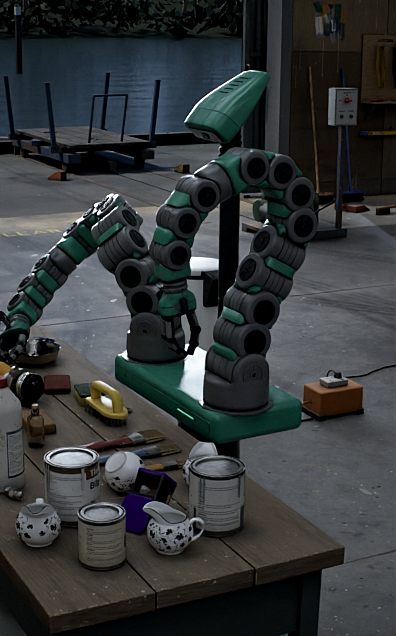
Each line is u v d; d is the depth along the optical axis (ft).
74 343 20.509
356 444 15.910
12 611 7.294
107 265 10.096
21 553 6.858
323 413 16.791
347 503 13.990
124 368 10.177
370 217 33.392
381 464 15.208
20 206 34.454
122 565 6.736
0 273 25.788
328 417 16.959
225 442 8.945
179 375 9.770
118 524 6.623
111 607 6.316
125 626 6.556
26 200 35.530
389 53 36.110
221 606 6.844
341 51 35.338
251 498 7.688
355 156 36.584
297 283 25.191
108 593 6.403
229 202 9.401
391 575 12.170
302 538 7.104
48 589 6.432
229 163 8.442
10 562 6.747
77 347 20.272
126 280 10.019
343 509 13.820
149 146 42.720
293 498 14.128
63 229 30.934
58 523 6.940
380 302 23.666
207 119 9.044
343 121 29.437
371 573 12.217
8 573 6.796
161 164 43.965
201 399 9.165
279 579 6.825
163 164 43.972
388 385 18.431
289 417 9.176
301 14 34.348
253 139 36.348
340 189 30.054
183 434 8.832
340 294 24.278
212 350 9.123
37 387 9.463
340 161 29.834
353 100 29.415
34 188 37.895
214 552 6.913
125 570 6.675
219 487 7.012
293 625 7.154
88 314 22.443
